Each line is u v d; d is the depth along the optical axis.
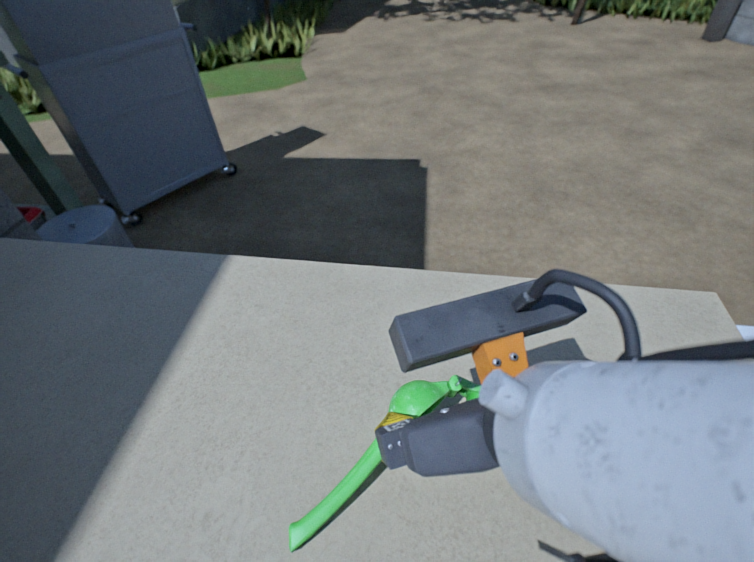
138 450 0.397
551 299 0.250
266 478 0.368
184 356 0.477
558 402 0.161
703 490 0.097
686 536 0.101
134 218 1.981
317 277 0.559
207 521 0.346
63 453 0.400
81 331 0.519
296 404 0.420
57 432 0.417
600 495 0.129
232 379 0.448
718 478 0.095
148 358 0.479
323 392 0.428
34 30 1.434
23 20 1.402
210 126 2.087
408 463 0.246
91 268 0.612
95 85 1.638
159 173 1.987
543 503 0.168
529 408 0.176
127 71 1.703
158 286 0.571
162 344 0.493
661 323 0.460
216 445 0.394
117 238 1.469
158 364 0.471
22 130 1.449
